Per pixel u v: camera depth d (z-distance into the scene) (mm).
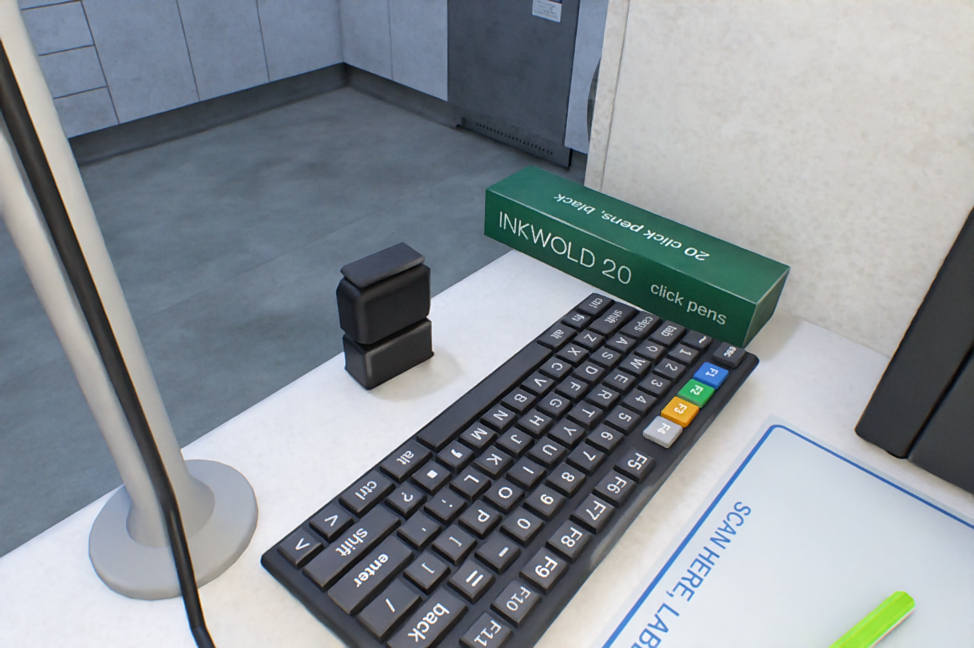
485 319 501
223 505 351
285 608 323
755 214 506
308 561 326
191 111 2814
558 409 400
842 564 353
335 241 2218
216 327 1856
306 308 1937
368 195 2468
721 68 474
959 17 375
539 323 500
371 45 3019
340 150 2751
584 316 476
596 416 395
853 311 490
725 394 415
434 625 292
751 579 344
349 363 438
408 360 446
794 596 337
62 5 2257
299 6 2906
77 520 356
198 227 2252
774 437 420
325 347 1809
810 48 431
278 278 2045
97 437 1539
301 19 2940
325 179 2551
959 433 371
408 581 315
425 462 375
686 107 504
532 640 293
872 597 339
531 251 564
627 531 363
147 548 329
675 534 363
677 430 383
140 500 319
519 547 324
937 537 368
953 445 376
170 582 321
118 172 2530
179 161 2619
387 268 399
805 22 426
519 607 298
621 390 415
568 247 536
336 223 2307
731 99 479
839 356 484
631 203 575
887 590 342
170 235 2207
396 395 436
